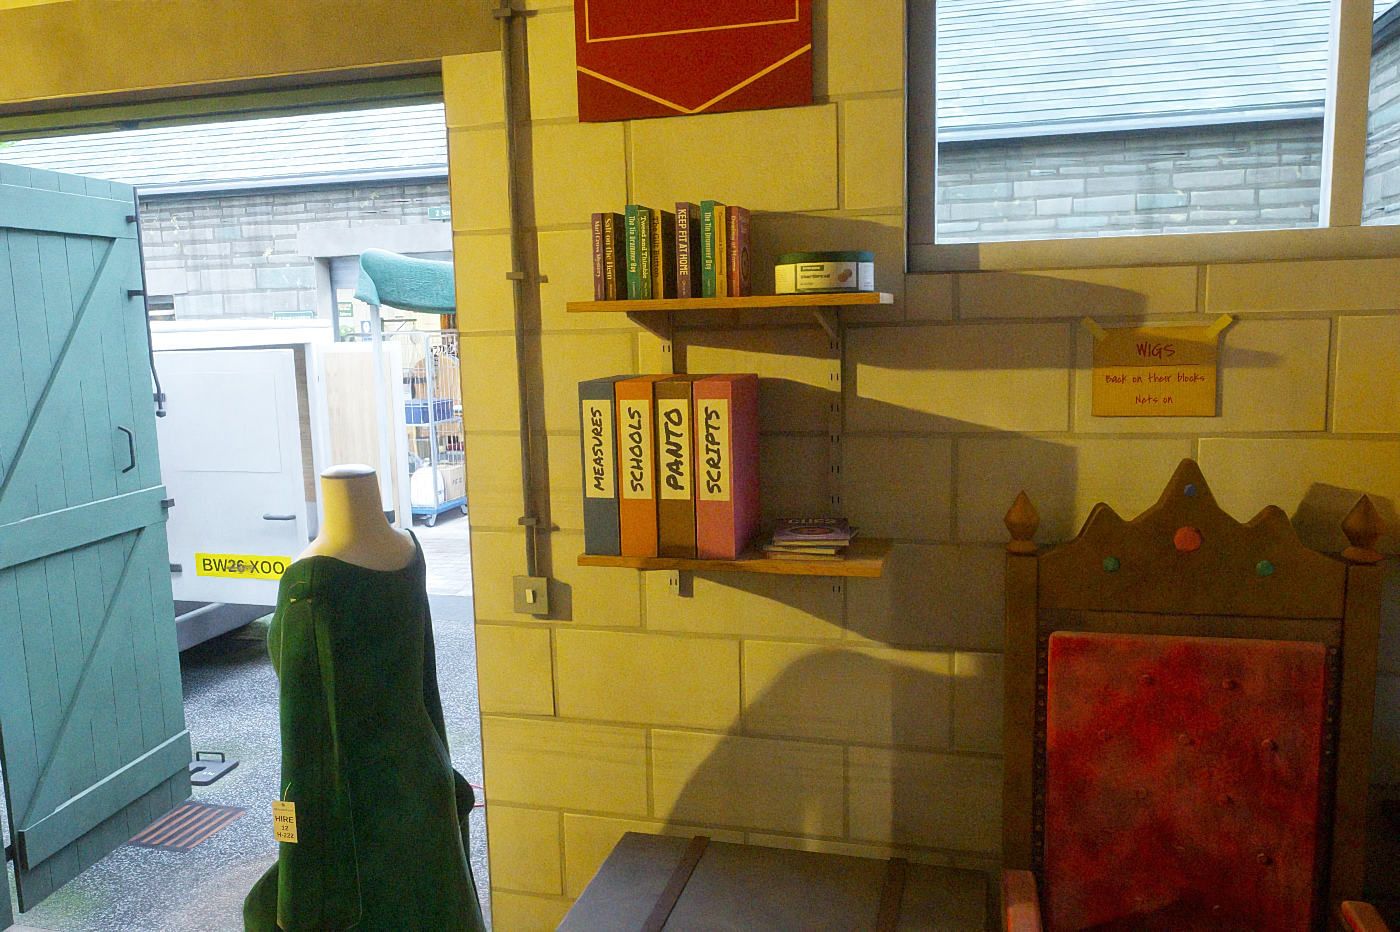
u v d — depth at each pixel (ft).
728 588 7.700
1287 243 6.616
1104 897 6.734
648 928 6.647
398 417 19.764
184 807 13.545
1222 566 6.384
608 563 6.949
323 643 5.910
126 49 8.396
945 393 7.095
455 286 7.937
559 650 8.136
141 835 12.827
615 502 6.919
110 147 34.868
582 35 7.364
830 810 7.731
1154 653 6.452
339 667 6.069
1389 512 6.488
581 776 8.241
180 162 32.190
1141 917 6.697
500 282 7.838
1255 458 6.645
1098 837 6.690
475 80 7.666
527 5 7.489
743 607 7.690
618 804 8.190
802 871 7.293
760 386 7.425
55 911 11.207
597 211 7.562
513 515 8.079
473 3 7.577
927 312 7.053
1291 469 6.600
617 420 6.820
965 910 6.768
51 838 11.325
